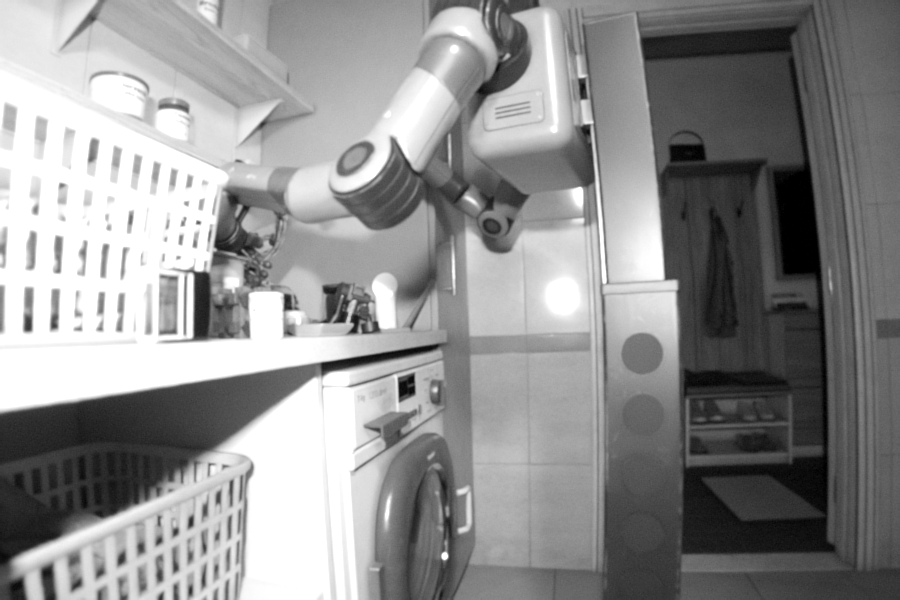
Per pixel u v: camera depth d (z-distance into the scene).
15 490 0.598
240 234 0.808
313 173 0.580
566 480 1.649
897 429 1.386
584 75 0.751
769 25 1.633
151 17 0.903
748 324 2.957
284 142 1.477
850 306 1.446
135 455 0.789
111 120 0.734
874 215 1.435
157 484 0.732
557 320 1.686
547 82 0.686
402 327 1.225
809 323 2.632
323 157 1.439
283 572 0.708
